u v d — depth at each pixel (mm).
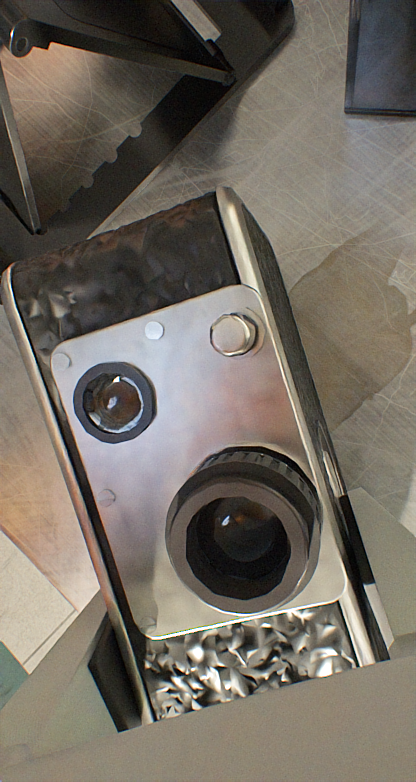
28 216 168
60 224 172
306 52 160
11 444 184
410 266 157
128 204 172
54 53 174
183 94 163
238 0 159
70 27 108
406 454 160
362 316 160
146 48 127
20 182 152
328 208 161
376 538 96
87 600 182
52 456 181
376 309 159
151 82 168
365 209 159
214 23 161
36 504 183
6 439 184
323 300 162
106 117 172
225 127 165
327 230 161
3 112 129
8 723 86
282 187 163
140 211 171
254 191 164
